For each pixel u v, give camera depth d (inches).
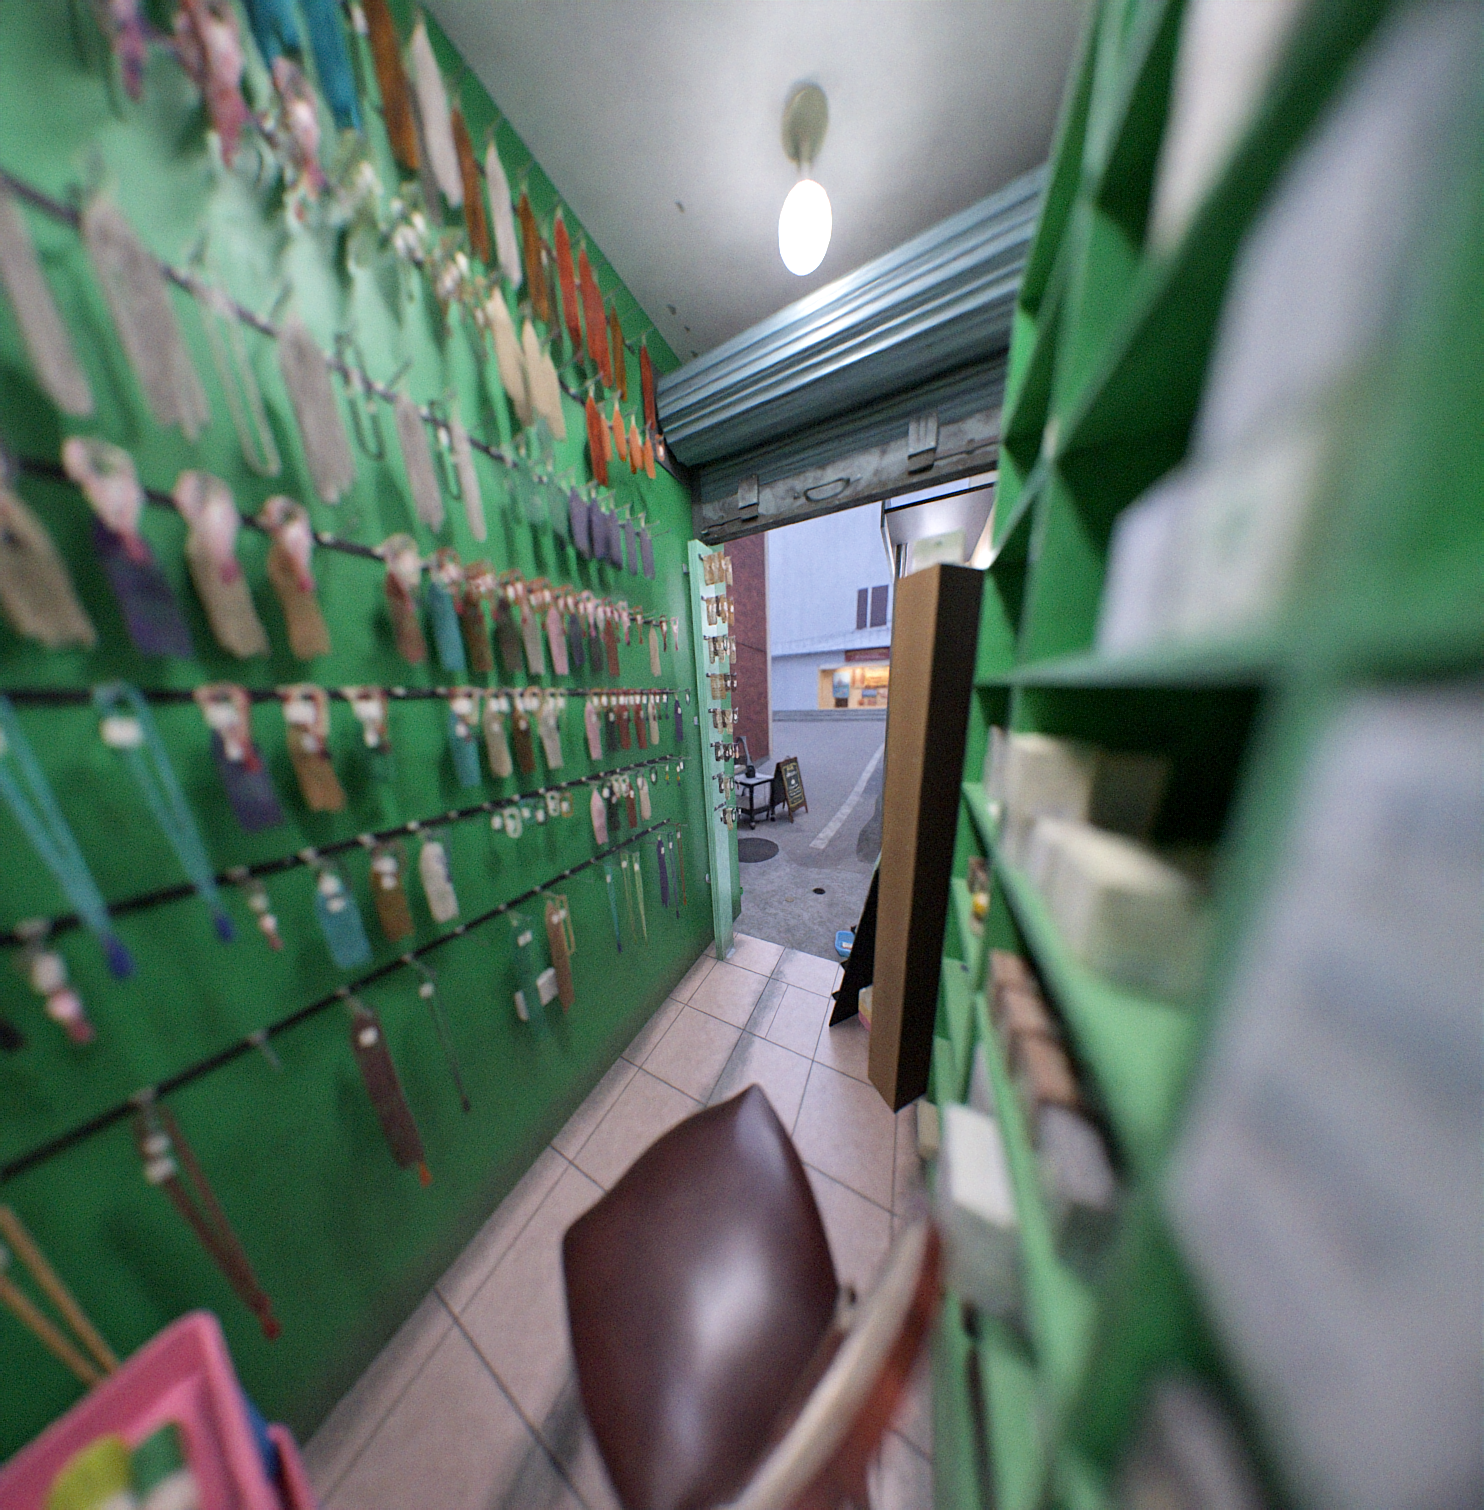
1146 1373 8.37
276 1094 26.57
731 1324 22.60
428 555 32.54
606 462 49.62
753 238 45.92
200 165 21.43
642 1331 22.55
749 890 110.23
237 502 23.36
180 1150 20.38
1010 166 40.43
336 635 27.73
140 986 21.48
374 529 29.24
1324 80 6.60
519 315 34.94
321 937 28.11
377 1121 31.99
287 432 24.98
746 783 156.47
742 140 37.79
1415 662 4.59
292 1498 20.77
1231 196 8.14
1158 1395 7.80
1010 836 19.73
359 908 29.97
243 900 24.64
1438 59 4.60
